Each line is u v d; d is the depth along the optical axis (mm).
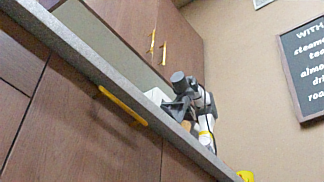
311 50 1697
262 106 1716
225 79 2004
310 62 1658
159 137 954
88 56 772
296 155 1448
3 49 638
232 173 1162
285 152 1488
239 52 2067
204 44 2345
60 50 749
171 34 1965
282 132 1556
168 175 917
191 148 1013
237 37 2164
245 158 1599
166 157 943
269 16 2088
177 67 1855
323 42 1680
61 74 737
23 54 673
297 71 1675
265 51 1932
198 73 2066
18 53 663
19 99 623
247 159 1589
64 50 748
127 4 1670
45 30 710
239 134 1703
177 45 1973
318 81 1566
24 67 662
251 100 1784
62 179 631
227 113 1837
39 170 599
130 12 1663
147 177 839
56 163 634
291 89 1625
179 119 1149
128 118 871
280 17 2020
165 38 1876
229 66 2050
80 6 1397
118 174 759
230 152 1673
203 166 1087
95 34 1502
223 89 1965
